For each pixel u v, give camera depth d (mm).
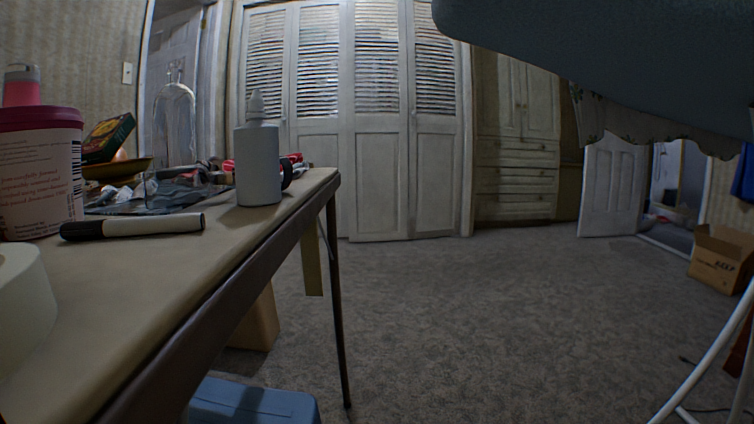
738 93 132
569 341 982
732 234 1043
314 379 897
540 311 1249
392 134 2199
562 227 2580
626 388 641
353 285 1635
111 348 59
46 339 51
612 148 2038
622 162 2055
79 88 732
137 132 1162
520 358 946
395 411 759
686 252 1598
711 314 824
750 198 862
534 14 127
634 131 348
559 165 2464
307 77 2182
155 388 66
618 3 89
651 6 80
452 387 849
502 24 150
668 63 133
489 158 2452
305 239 687
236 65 2097
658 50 120
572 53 175
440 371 936
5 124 104
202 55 1846
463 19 150
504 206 2537
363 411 759
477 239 2363
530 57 206
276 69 2344
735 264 883
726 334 258
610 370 751
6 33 374
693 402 467
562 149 2938
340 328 707
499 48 196
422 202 2335
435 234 2412
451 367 953
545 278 1585
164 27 1746
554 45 168
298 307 1382
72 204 174
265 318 1024
